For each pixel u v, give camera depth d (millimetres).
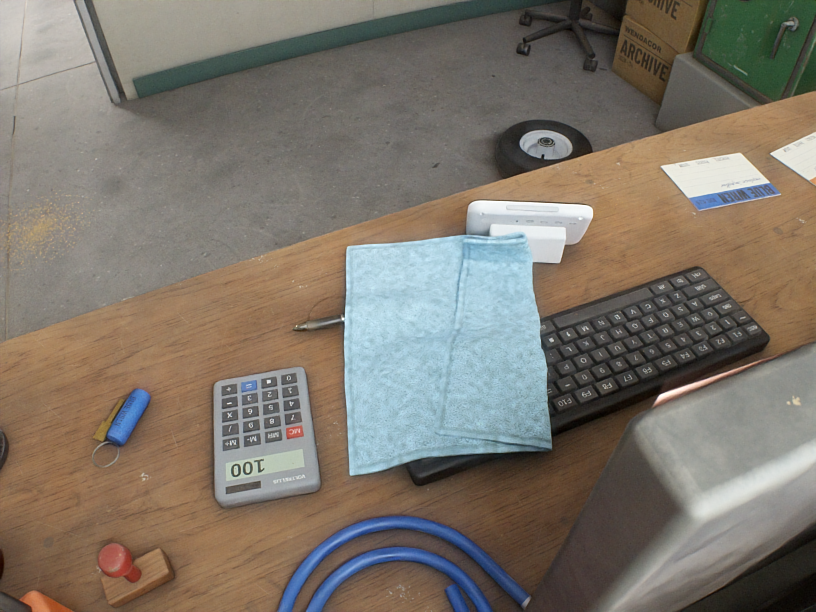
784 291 728
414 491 577
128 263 1839
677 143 931
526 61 2583
